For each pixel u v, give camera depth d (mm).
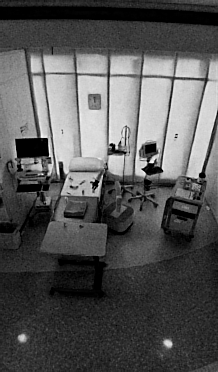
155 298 3079
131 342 2610
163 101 4268
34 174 3568
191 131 4587
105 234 2854
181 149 4824
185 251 3770
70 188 4016
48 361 2414
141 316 2870
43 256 3606
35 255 3616
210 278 3348
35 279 3261
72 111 4426
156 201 4864
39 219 4306
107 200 4847
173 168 5094
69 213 3408
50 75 4050
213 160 4640
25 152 3607
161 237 4021
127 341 2618
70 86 4156
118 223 3914
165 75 4002
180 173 5161
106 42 3039
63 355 2471
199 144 4744
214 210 4501
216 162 4490
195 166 5047
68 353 2491
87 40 3029
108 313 2893
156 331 2719
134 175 5227
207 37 2959
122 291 3157
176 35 2962
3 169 3357
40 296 3049
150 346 2576
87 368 2375
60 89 4191
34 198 4712
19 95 3755
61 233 2844
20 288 3131
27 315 2826
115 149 4530
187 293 3146
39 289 3134
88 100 4282
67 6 2797
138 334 2686
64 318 2819
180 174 5176
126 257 3646
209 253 3741
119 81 4087
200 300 3059
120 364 2417
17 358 2421
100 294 3069
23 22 2913
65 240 2752
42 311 2879
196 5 2749
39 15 2837
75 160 4545
